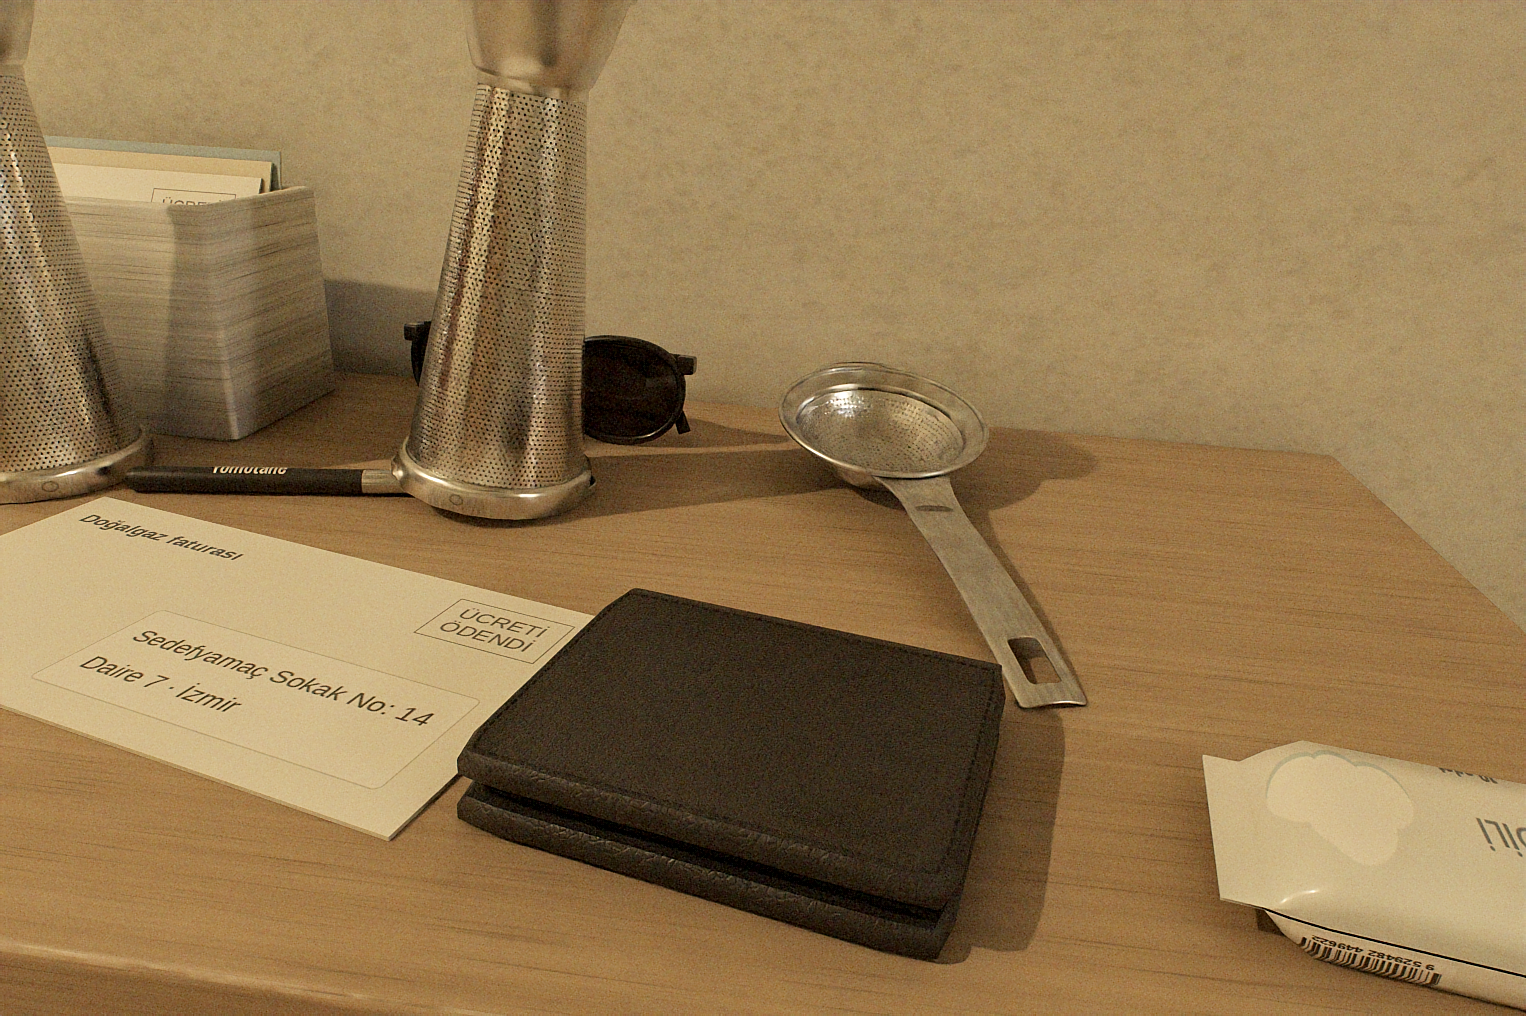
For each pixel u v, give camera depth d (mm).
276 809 248
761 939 219
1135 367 524
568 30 344
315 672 300
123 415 424
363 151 532
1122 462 499
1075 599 367
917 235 514
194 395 460
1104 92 479
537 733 247
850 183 508
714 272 533
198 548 368
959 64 483
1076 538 415
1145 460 504
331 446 469
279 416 495
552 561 375
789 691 268
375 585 349
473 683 299
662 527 406
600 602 348
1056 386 533
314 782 256
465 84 514
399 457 408
